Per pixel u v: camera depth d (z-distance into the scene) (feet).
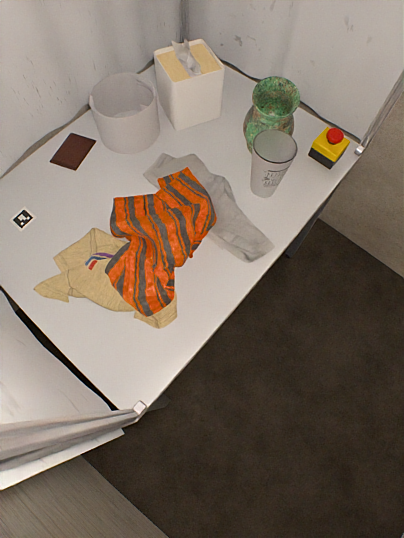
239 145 2.809
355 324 4.609
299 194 2.636
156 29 2.990
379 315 4.663
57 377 1.686
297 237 4.384
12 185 2.622
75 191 2.606
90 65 2.674
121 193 2.605
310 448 3.994
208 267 2.388
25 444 0.618
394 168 3.629
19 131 2.589
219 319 2.250
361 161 3.877
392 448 3.990
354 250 5.043
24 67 2.253
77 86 2.764
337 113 2.832
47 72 2.396
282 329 4.569
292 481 3.845
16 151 2.663
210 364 4.376
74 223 2.498
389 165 3.646
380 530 3.637
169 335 2.202
